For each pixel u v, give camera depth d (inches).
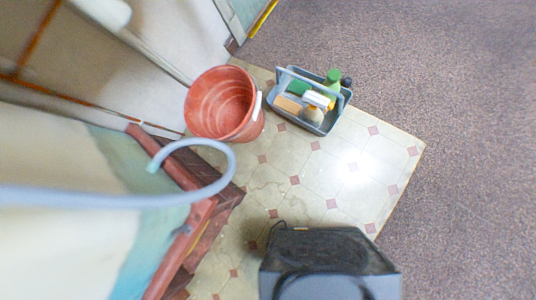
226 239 25.23
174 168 16.72
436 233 16.85
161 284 14.57
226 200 19.49
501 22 18.02
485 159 16.25
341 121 23.52
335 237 19.04
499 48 17.58
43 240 4.78
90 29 13.23
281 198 23.99
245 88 23.73
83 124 13.52
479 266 14.21
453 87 19.22
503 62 17.15
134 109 21.68
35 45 9.47
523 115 15.47
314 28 28.03
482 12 19.07
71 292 6.41
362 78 23.82
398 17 23.61
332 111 24.09
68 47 12.43
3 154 5.89
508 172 15.01
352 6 26.60
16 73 9.25
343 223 20.80
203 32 24.54
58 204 5.08
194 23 22.47
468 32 19.38
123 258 9.04
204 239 25.57
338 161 22.60
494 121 16.52
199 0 21.05
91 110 16.98
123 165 12.51
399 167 19.96
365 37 24.83
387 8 24.49
